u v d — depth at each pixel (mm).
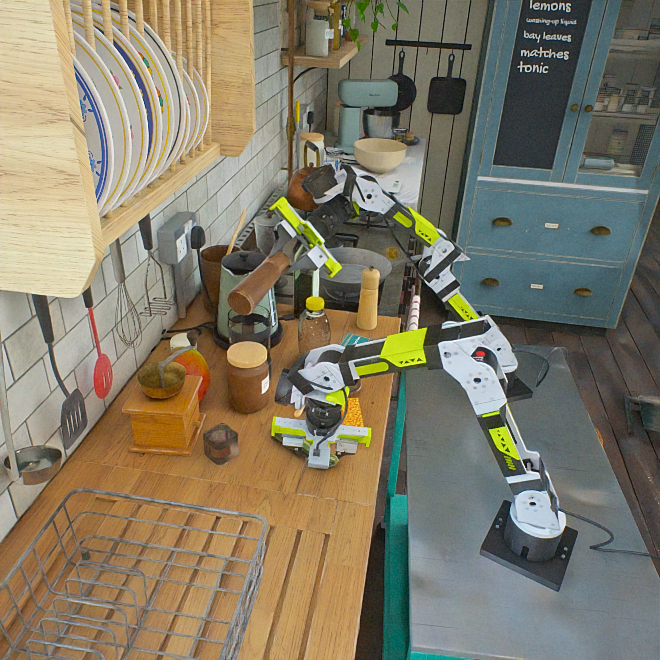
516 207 3139
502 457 1007
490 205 3155
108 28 732
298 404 1068
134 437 1207
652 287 4056
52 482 1137
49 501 1098
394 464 1982
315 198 1236
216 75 1110
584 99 2838
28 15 528
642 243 3129
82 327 1183
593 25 2687
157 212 1454
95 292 1215
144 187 925
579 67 2776
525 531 1059
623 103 2828
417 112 3499
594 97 2827
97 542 1026
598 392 3002
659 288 4041
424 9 3237
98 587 954
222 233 1952
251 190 2226
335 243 2167
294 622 916
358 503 1124
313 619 922
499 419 969
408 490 1236
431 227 1302
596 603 1033
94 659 858
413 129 3550
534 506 1039
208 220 1812
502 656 946
